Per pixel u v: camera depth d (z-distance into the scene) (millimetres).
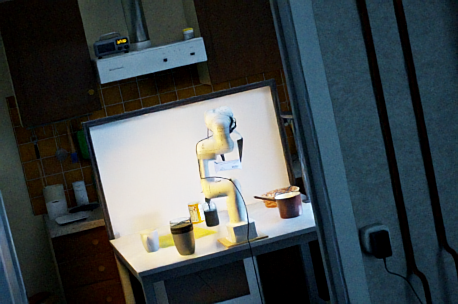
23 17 5901
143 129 5657
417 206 2948
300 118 2931
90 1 6306
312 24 2818
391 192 2927
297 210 5261
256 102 5797
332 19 2843
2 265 2865
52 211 6058
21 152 6294
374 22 2869
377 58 2881
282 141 5823
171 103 5651
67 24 5958
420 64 2910
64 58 5972
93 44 6035
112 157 5629
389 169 2919
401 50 2894
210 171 5768
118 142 5630
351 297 2917
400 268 2954
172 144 5703
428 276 2975
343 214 2888
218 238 5164
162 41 6423
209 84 6229
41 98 5966
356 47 2865
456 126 2950
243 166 5811
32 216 6352
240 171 5809
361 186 2906
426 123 2930
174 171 5719
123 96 6395
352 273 2911
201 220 5593
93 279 5859
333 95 2863
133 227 5690
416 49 2903
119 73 5915
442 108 2936
